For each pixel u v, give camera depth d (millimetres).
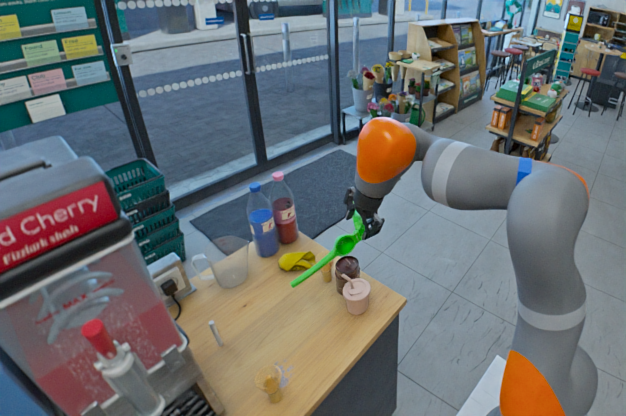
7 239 281
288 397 775
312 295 1046
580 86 7428
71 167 363
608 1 7564
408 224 2706
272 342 888
